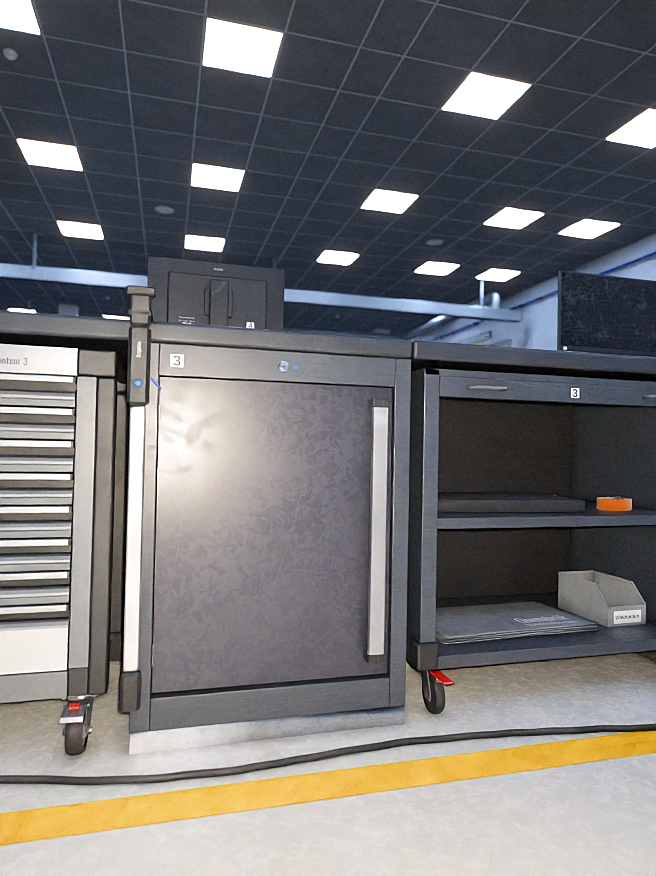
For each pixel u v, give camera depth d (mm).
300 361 1496
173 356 1414
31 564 1336
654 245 8603
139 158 6666
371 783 1277
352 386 1543
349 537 1534
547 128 5879
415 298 12603
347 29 4545
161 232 8981
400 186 7244
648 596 1989
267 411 1483
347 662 1527
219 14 4414
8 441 1324
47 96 5506
